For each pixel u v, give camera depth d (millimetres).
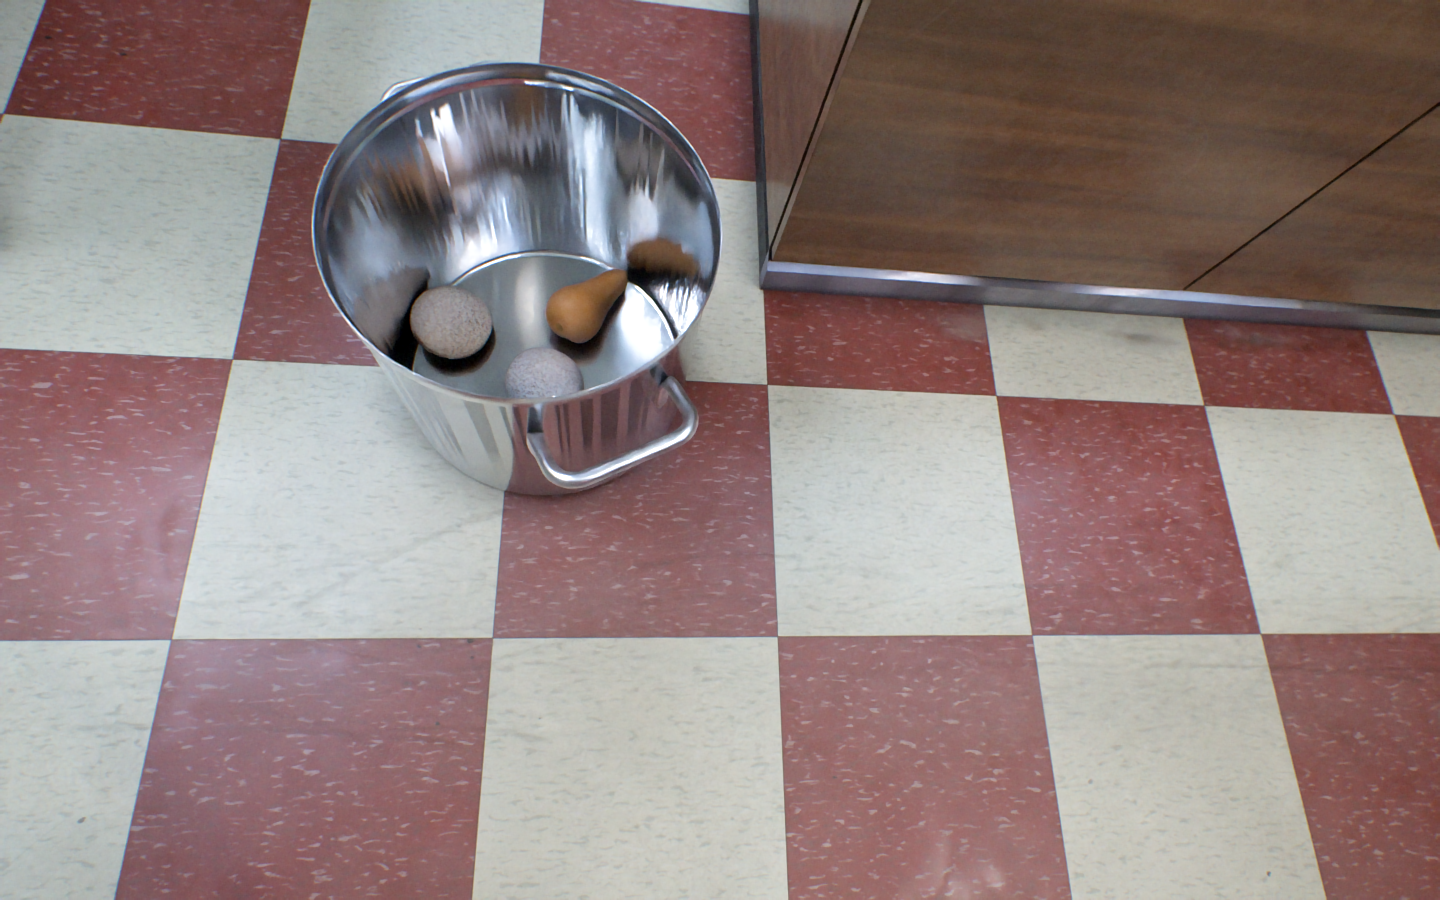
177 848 681
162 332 833
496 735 752
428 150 709
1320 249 910
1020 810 808
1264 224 860
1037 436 965
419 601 783
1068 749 838
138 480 778
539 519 830
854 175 767
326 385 842
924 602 868
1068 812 816
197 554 764
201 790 698
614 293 891
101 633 728
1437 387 1099
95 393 800
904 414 945
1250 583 943
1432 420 1077
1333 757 884
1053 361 1007
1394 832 866
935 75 648
